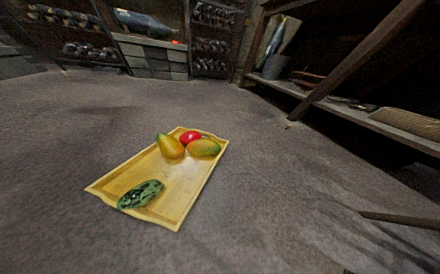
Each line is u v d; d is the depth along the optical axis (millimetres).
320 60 1064
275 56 978
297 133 731
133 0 1035
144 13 1114
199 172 391
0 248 213
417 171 577
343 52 910
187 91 1123
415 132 451
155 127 580
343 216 346
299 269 243
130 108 701
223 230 279
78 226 251
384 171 543
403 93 690
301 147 611
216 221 292
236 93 1305
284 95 1496
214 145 413
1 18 961
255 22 1368
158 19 1168
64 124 507
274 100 1284
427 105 629
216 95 1145
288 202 358
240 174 418
